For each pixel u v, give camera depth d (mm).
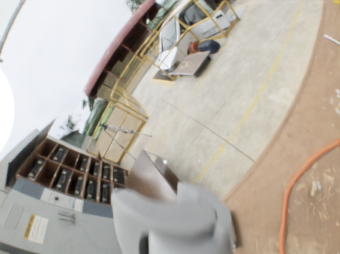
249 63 1348
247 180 222
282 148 187
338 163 89
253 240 153
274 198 164
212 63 2040
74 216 1151
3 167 1093
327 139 116
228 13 2361
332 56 110
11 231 496
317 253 59
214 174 1201
